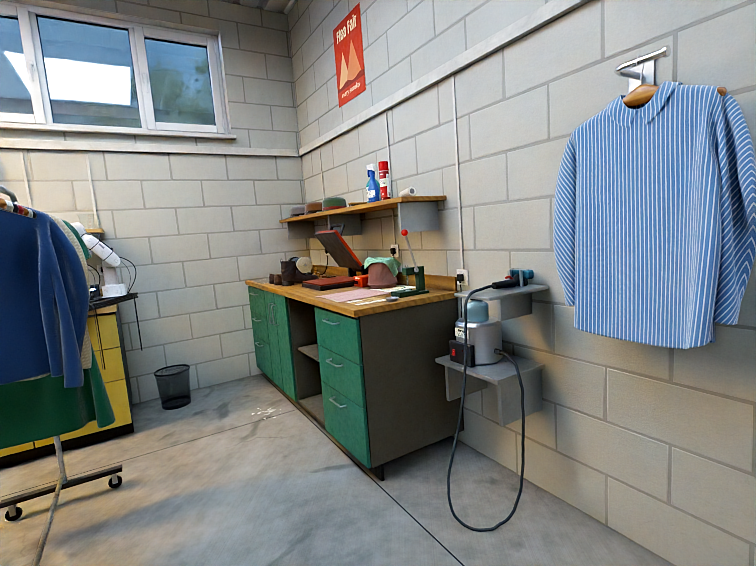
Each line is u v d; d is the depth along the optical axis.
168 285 3.448
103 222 3.188
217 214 3.609
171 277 3.455
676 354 1.377
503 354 2.004
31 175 2.951
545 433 1.882
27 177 2.940
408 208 2.222
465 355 1.687
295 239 3.986
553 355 1.792
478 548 1.613
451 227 2.252
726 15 1.160
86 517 1.980
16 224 1.367
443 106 2.186
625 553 1.538
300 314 2.900
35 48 2.979
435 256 2.401
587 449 1.707
